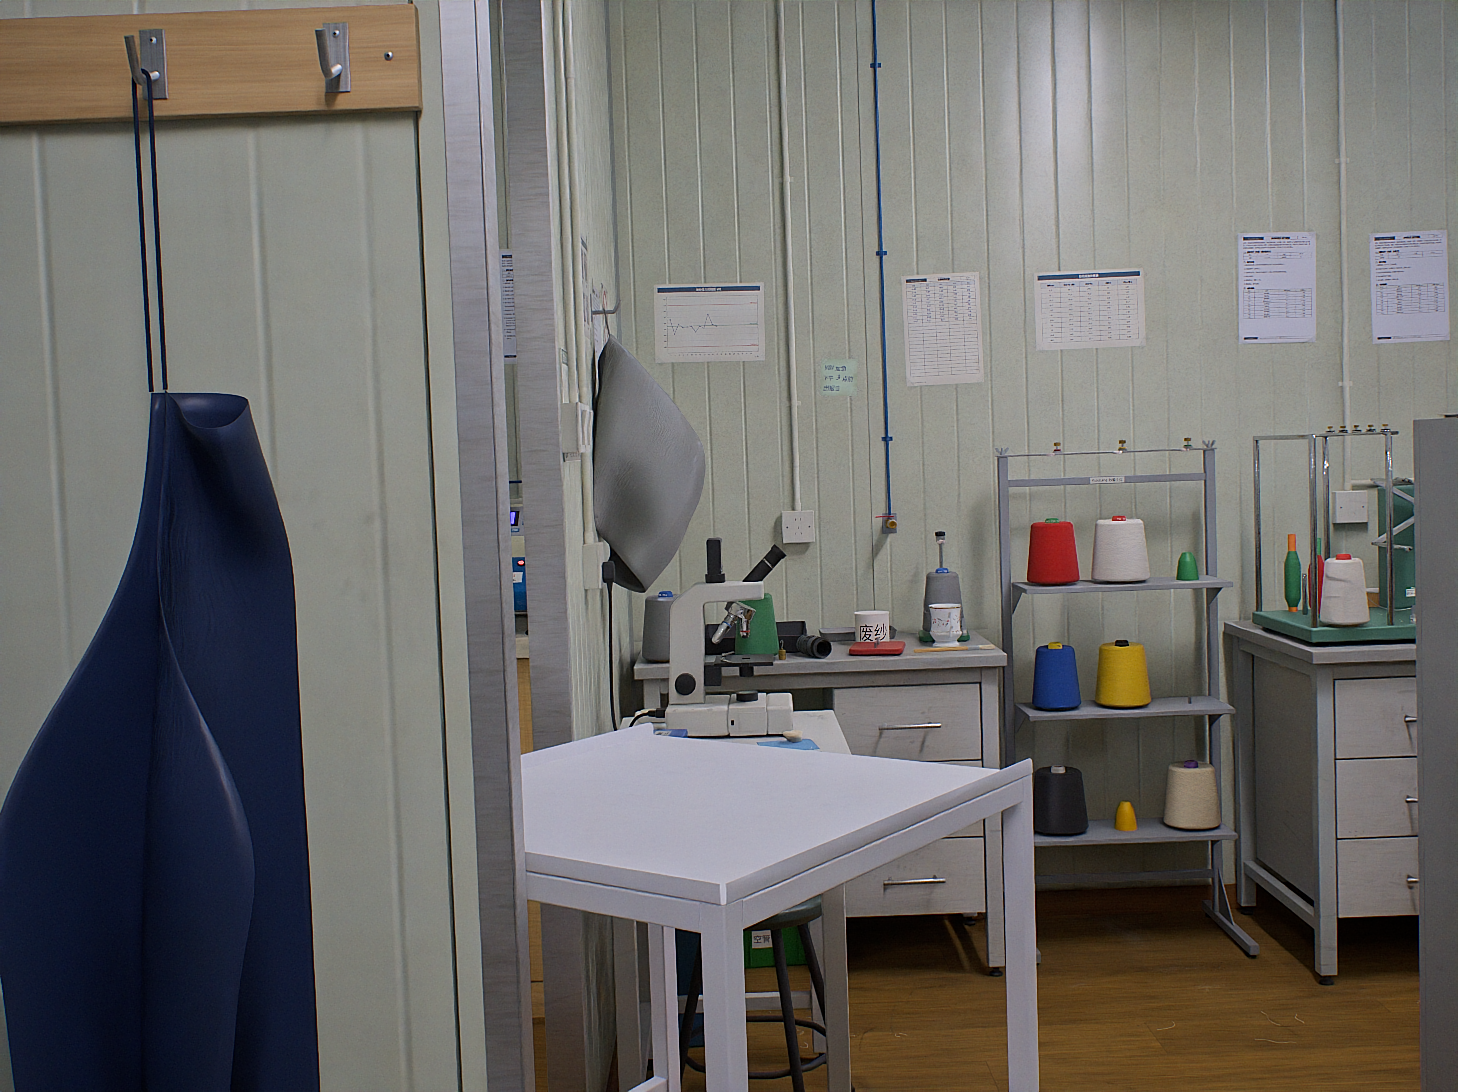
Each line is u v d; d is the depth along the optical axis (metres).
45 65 1.377
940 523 4.299
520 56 2.594
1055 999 3.699
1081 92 4.239
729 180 4.247
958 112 4.240
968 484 4.294
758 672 3.795
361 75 1.378
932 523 4.299
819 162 4.246
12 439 1.412
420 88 1.387
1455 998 2.046
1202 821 4.006
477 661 1.421
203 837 1.289
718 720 3.076
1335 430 4.290
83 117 1.379
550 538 2.637
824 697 4.194
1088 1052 3.371
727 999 1.573
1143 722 4.331
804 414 4.282
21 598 1.419
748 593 3.114
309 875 1.432
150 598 1.372
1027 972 2.130
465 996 1.440
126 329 1.407
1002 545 4.150
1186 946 4.048
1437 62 4.239
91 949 1.342
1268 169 4.253
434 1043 1.443
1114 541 3.980
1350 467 4.281
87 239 1.403
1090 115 4.243
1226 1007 3.606
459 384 1.408
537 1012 3.702
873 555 4.303
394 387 1.411
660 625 3.835
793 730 3.014
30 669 1.423
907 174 4.248
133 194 1.401
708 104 4.236
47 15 1.392
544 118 2.600
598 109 3.855
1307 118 4.245
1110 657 4.012
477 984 1.440
